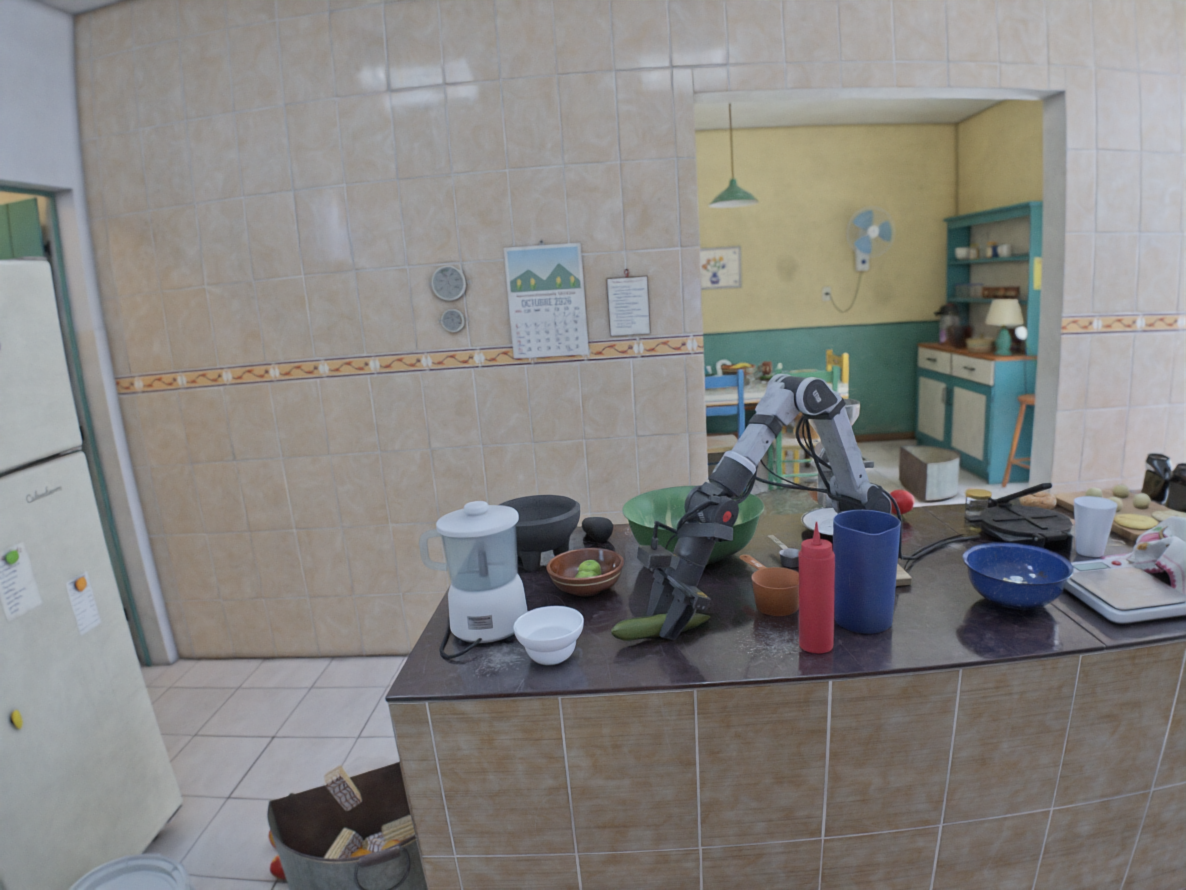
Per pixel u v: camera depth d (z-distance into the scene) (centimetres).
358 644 273.4
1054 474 256.5
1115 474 256.6
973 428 457.8
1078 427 252.2
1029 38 219.9
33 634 129.7
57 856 124.4
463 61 223.4
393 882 140.9
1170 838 104.2
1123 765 100.0
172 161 230.0
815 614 99.3
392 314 243.1
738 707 96.7
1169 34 217.4
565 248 237.1
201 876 159.5
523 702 96.5
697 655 102.8
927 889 105.3
